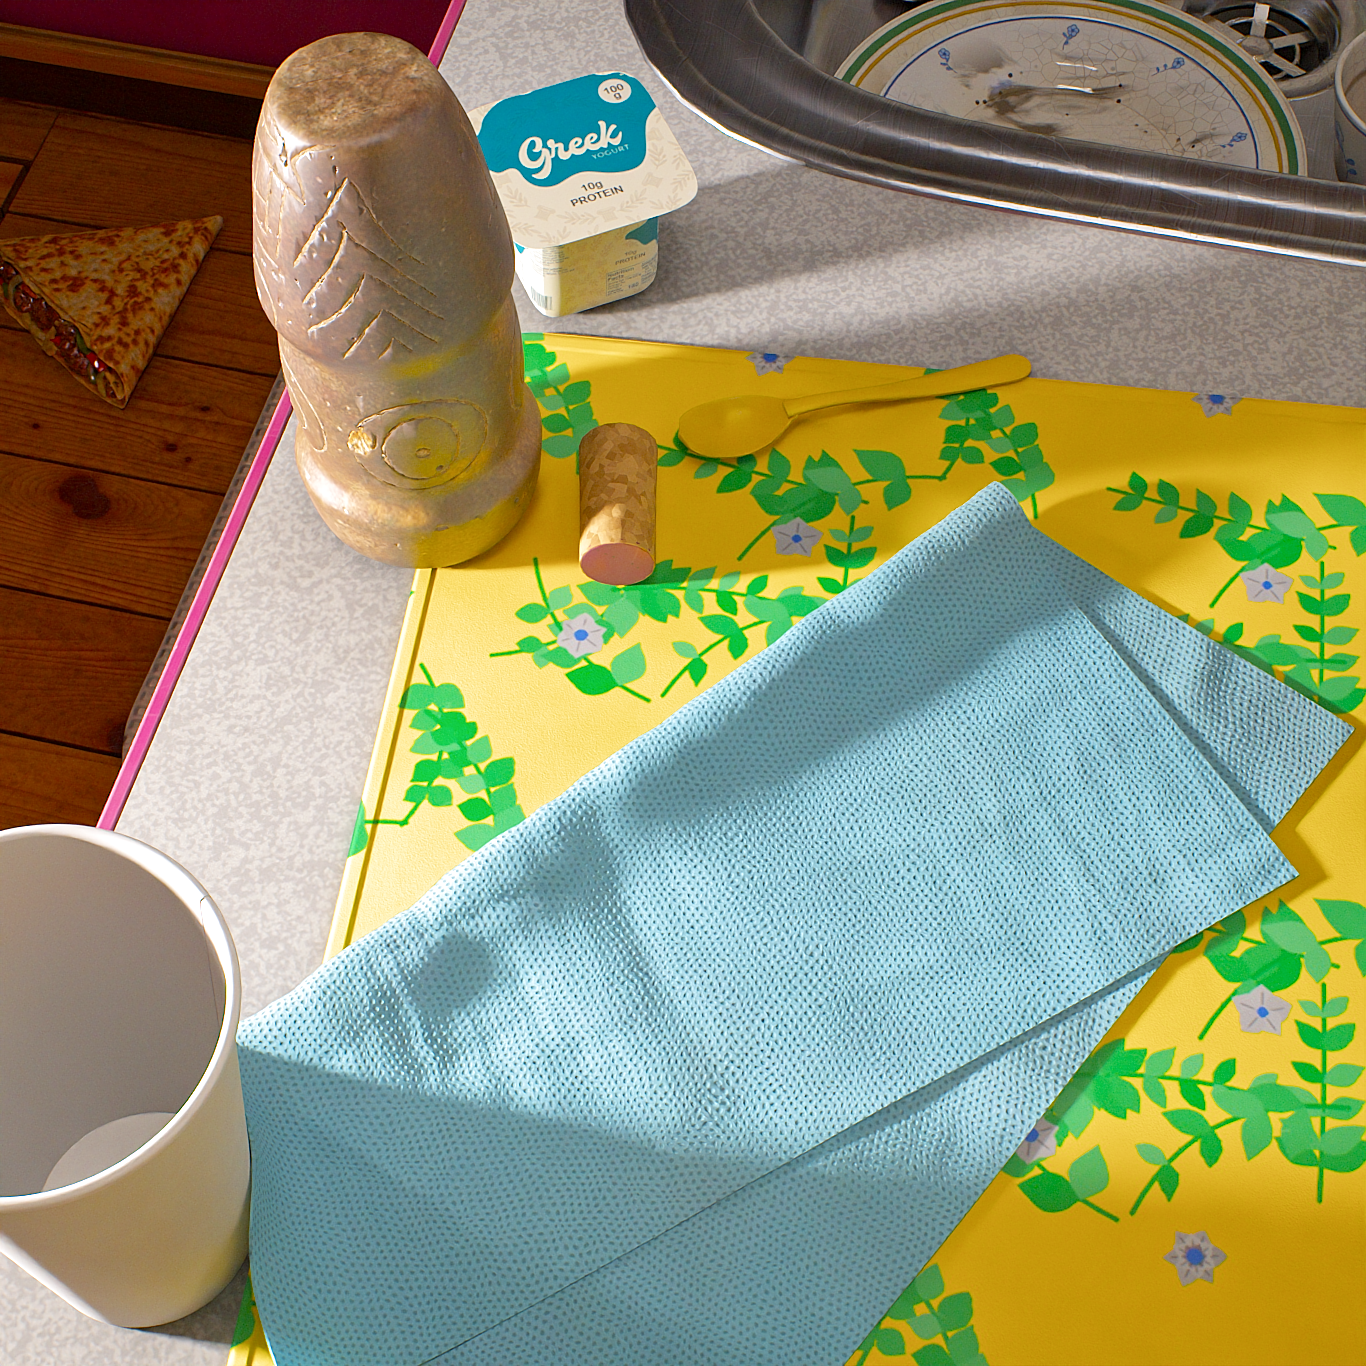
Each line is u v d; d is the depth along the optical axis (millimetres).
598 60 852
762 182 819
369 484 697
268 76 1877
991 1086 639
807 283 795
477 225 634
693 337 784
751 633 719
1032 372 773
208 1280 602
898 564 710
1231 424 757
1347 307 785
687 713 687
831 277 796
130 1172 500
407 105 606
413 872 678
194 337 1859
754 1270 614
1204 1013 651
